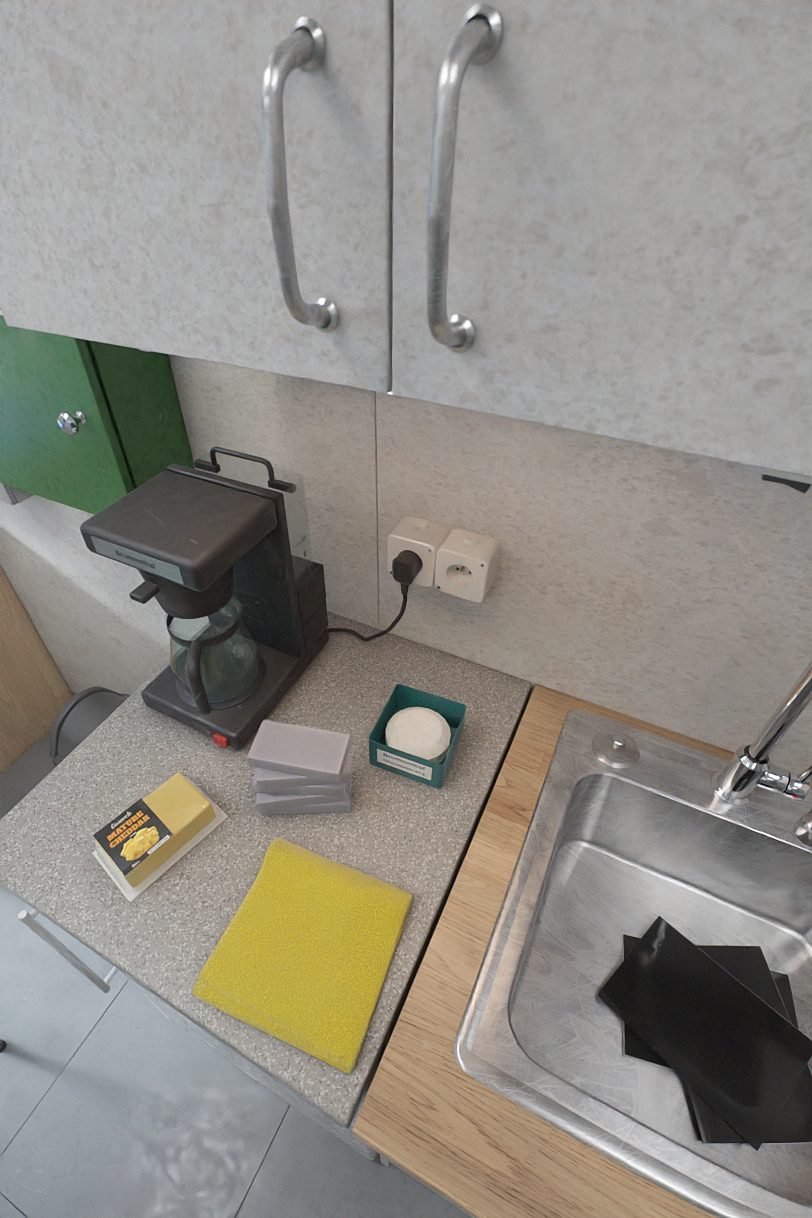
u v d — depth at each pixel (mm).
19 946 1476
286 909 668
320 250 346
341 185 318
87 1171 1155
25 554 1532
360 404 772
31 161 402
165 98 333
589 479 688
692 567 694
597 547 738
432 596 927
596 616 803
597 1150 515
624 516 696
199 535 664
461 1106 541
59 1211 1106
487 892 690
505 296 315
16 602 1727
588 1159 511
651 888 855
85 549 1361
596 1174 503
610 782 815
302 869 687
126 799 786
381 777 809
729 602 699
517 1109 538
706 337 283
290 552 794
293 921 659
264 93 271
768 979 742
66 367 773
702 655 762
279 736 741
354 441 814
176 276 405
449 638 968
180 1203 1121
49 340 756
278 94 271
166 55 318
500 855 724
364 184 313
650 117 244
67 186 401
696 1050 687
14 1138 1192
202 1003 606
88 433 839
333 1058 563
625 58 236
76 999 1387
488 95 265
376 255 333
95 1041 1324
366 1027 583
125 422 840
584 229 280
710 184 248
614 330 300
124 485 877
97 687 1513
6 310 509
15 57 358
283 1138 1196
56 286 463
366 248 333
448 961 634
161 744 853
